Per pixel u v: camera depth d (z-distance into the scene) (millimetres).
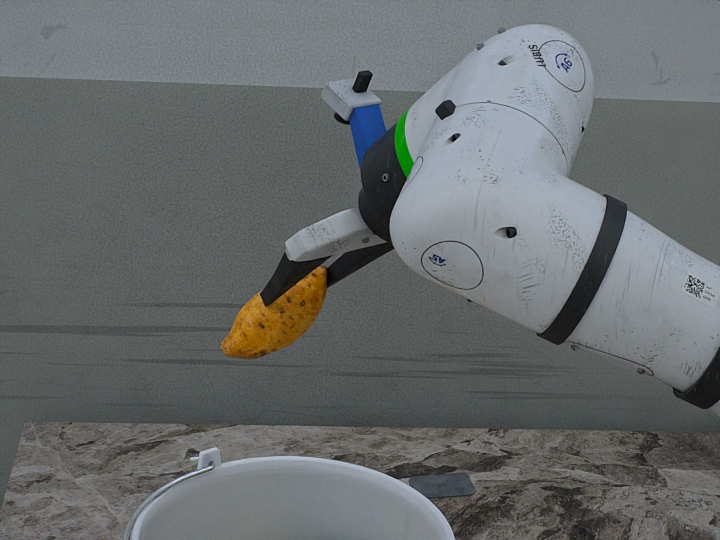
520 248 995
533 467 2180
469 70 1095
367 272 2241
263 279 2235
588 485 2141
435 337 2289
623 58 2142
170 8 2073
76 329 2246
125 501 2033
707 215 2242
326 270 1361
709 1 2118
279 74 2118
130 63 2099
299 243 1223
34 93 2106
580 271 995
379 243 1291
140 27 2081
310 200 2192
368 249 1326
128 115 2127
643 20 2123
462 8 2099
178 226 2195
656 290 1001
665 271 1006
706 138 2195
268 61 2110
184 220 2192
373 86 2134
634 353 1020
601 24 2121
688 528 2050
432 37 2112
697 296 1006
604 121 2176
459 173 1002
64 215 2177
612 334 1011
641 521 2060
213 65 2107
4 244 2188
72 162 2148
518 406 2343
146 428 2223
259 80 2120
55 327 2242
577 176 2205
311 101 2136
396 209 1019
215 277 2229
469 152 1014
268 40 2099
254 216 2196
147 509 1483
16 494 2034
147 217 2186
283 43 2102
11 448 2314
